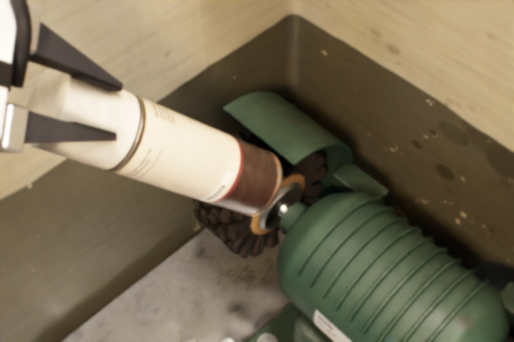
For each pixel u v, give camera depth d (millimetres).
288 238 577
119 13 528
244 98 609
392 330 511
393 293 513
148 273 797
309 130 595
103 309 769
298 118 609
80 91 364
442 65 588
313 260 549
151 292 781
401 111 672
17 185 563
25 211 590
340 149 653
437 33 569
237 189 452
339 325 543
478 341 498
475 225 694
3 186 552
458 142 635
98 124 371
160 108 412
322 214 561
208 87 678
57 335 758
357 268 532
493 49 534
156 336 748
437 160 676
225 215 598
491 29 523
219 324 755
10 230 591
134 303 773
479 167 634
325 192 706
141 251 780
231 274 794
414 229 564
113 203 681
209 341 743
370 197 592
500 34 519
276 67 750
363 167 791
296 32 724
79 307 755
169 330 752
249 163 455
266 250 813
